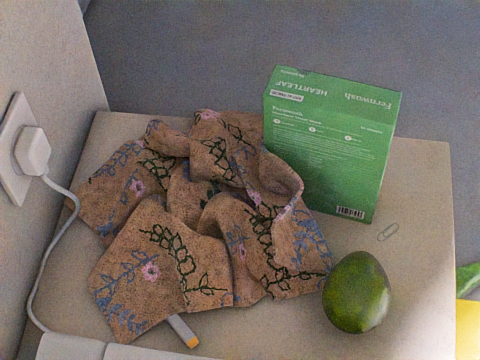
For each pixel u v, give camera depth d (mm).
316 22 1990
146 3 2093
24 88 599
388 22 1980
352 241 680
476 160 1644
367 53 1898
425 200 706
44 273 675
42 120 651
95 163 760
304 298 645
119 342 621
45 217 682
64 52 688
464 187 1596
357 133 571
